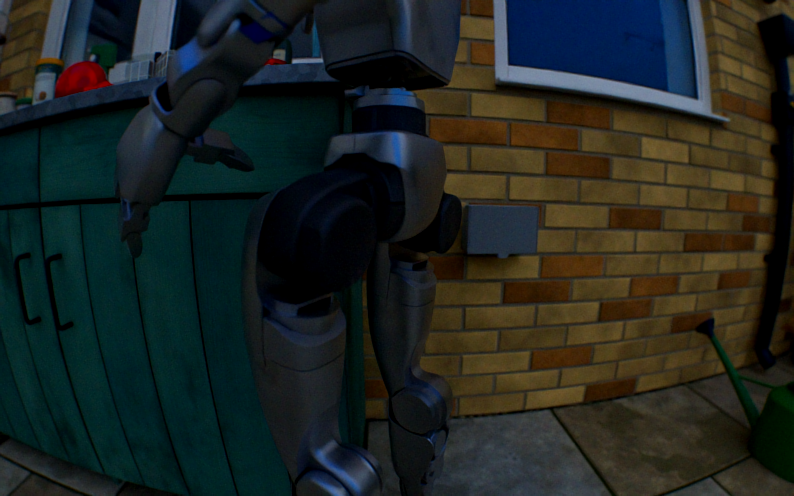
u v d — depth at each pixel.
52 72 0.591
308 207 0.293
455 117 0.936
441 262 0.988
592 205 0.998
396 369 0.555
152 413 0.532
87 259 0.484
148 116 0.250
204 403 0.535
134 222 0.285
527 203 0.984
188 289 0.505
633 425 0.937
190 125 0.253
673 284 1.058
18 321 0.486
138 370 0.518
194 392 0.530
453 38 0.414
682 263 1.050
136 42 0.855
